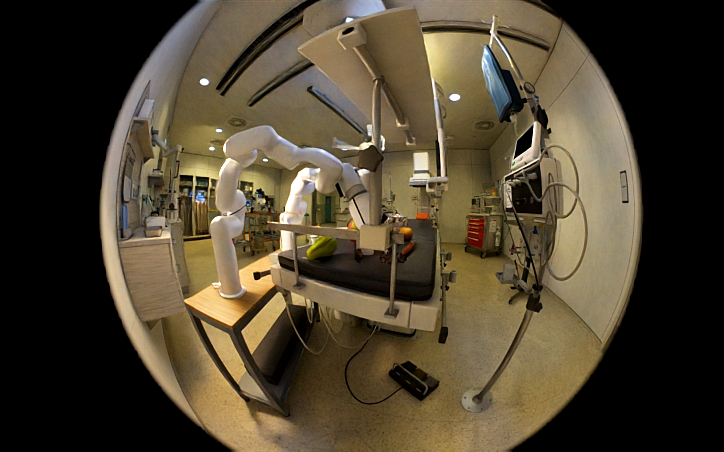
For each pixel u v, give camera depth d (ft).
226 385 1.116
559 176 0.832
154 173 2.196
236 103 6.455
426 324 1.190
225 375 0.981
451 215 15.661
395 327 3.919
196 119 6.007
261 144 1.370
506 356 1.258
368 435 0.961
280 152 1.589
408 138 2.520
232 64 3.341
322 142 14.999
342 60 1.030
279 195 25.153
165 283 1.053
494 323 3.572
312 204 22.359
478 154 14.271
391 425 1.177
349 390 2.020
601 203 1.385
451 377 2.129
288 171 24.383
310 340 3.458
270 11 1.762
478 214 11.084
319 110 9.304
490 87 1.618
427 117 1.993
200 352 1.489
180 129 5.898
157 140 1.605
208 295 1.295
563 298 2.760
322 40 0.771
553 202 0.882
